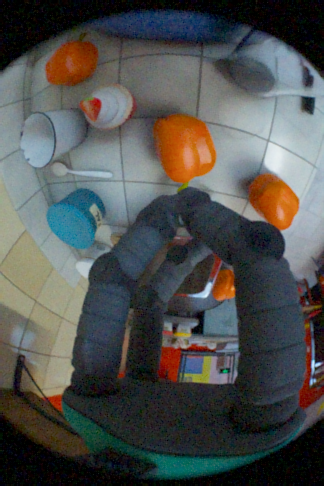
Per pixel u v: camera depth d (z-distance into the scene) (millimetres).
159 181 232
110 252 64
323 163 562
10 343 155
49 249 305
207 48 52
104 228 338
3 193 157
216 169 199
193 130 114
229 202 236
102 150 199
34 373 193
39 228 262
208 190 228
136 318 79
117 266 58
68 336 414
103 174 225
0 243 170
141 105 141
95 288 54
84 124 155
